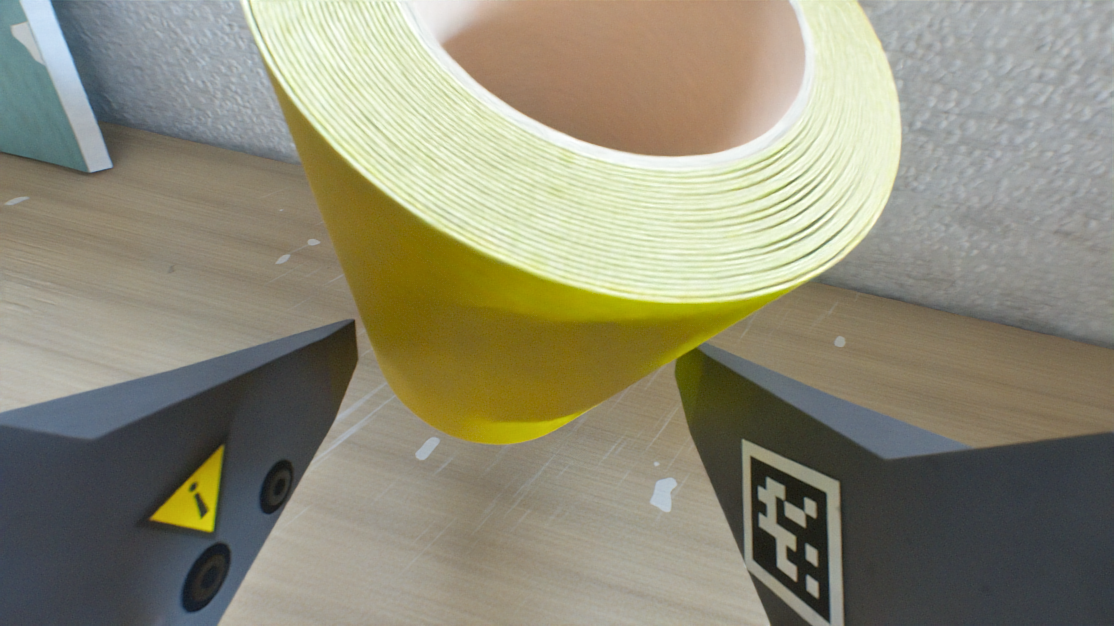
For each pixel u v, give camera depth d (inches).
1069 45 7.25
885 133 2.35
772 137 2.07
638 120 3.90
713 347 3.94
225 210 10.63
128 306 8.65
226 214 10.55
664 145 3.78
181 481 2.33
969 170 8.82
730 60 2.98
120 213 10.27
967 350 9.73
